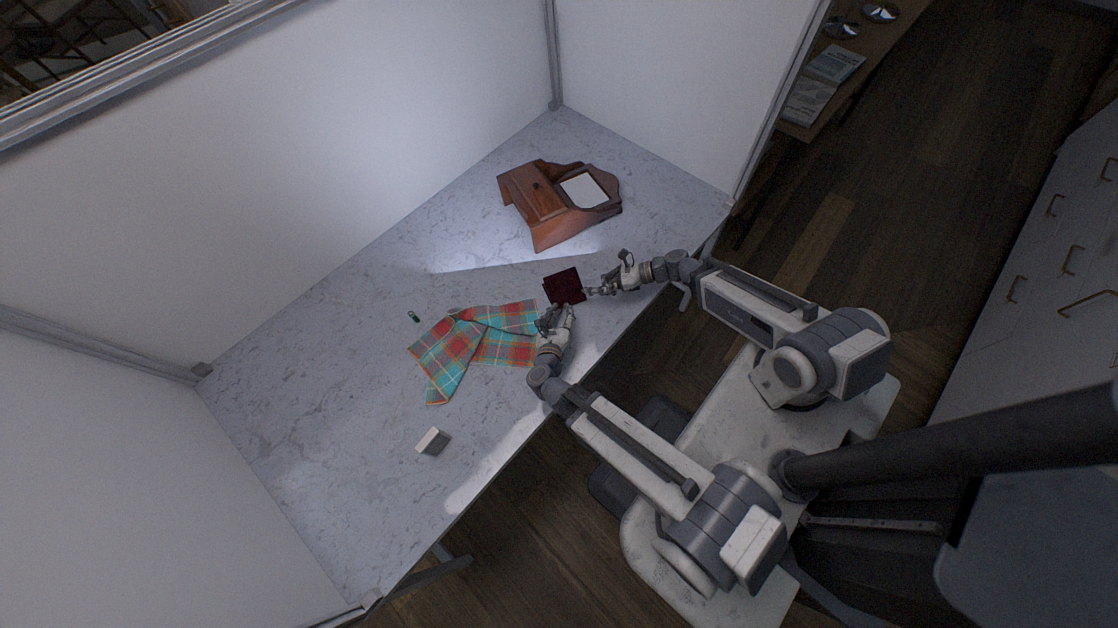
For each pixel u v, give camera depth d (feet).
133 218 2.493
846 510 1.894
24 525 1.555
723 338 6.080
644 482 1.874
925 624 1.487
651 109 4.007
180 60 2.182
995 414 1.044
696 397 5.684
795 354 1.957
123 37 10.394
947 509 1.357
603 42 3.825
